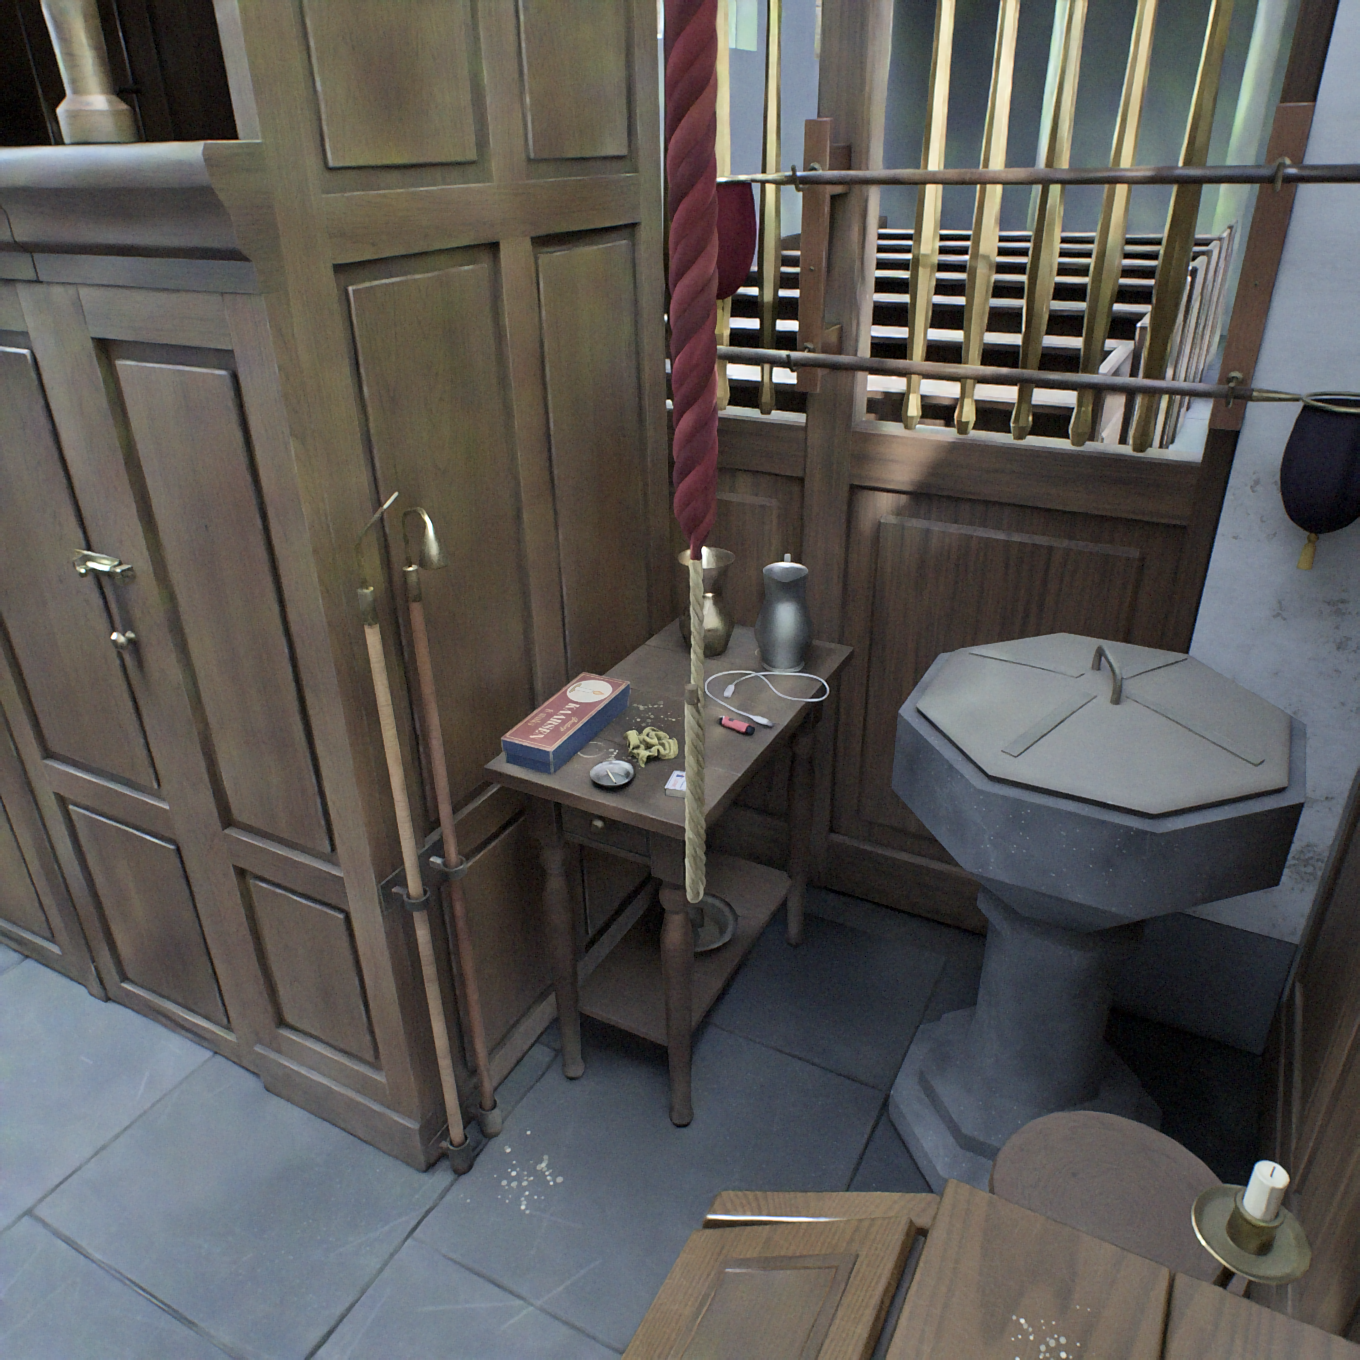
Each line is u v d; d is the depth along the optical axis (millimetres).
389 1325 1695
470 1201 1890
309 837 1688
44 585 1758
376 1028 1828
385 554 1535
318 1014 1920
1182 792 1364
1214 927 2077
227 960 1997
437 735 1608
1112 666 1515
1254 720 1514
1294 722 1567
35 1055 2218
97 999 2362
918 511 2150
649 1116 2047
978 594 2149
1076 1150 1240
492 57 1497
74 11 1192
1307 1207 1498
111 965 2264
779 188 2024
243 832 1793
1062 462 1950
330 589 1431
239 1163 1971
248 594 1500
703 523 1167
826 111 1882
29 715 1980
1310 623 1762
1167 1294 770
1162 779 1383
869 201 1944
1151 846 1339
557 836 1827
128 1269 1788
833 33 1824
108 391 1459
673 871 1719
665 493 2223
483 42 1475
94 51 1218
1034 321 1891
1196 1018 2181
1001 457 2000
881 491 2170
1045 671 1621
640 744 1793
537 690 1955
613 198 1832
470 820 1837
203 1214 1878
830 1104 2065
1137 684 1565
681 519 1169
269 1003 1985
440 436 1572
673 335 1083
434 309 1505
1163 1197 1183
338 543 1427
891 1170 1930
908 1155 1958
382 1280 1762
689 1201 1882
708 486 1149
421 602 1513
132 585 1618
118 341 1423
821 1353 755
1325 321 1579
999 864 1459
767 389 2198
